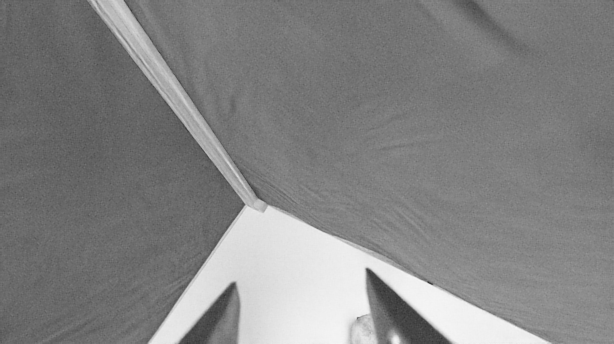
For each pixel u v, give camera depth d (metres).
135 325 0.459
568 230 0.218
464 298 0.439
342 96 0.237
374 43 0.185
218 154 0.454
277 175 0.446
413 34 0.168
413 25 0.163
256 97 0.297
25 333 0.326
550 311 0.338
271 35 0.220
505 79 0.158
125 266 0.410
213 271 0.543
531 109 0.163
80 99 0.297
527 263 0.280
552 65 0.141
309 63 0.225
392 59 0.188
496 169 0.210
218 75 0.307
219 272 0.539
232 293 0.097
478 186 0.234
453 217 0.288
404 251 0.431
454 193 0.258
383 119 0.236
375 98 0.222
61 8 0.261
